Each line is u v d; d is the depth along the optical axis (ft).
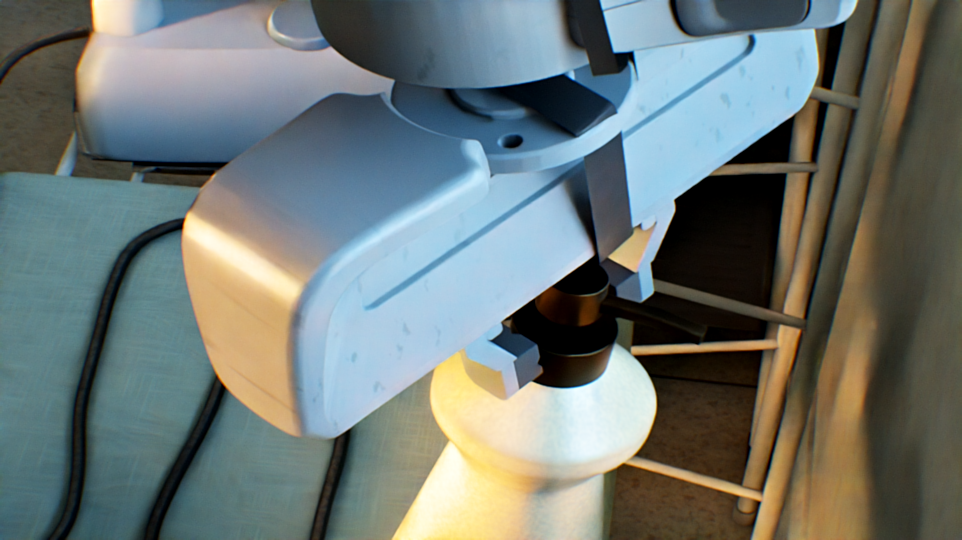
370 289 1.656
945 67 4.368
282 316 1.581
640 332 6.886
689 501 6.372
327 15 1.568
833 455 5.654
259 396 1.692
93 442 3.013
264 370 1.650
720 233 6.232
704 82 1.823
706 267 6.127
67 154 3.549
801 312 5.445
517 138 1.677
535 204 1.737
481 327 1.775
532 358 1.912
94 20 3.426
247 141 3.455
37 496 2.938
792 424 4.883
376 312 1.664
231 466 2.986
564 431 1.956
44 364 3.123
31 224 3.343
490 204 1.707
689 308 6.010
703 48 1.802
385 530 2.906
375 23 1.521
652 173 1.833
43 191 3.399
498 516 2.061
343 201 1.599
